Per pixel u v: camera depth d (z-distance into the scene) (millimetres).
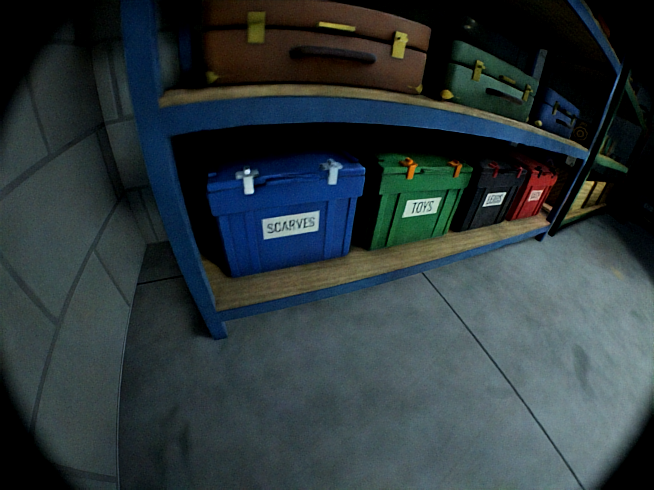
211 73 292
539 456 345
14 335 171
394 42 336
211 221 715
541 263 903
